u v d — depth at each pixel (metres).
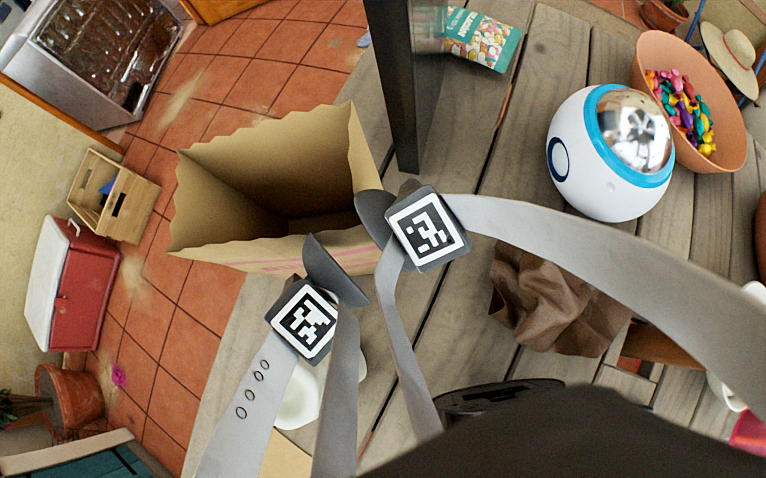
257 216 0.230
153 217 1.200
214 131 1.234
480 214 0.072
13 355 0.788
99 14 0.825
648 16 0.652
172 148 1.262
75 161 1.032
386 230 0.112
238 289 1.069
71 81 0.857
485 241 0.267
